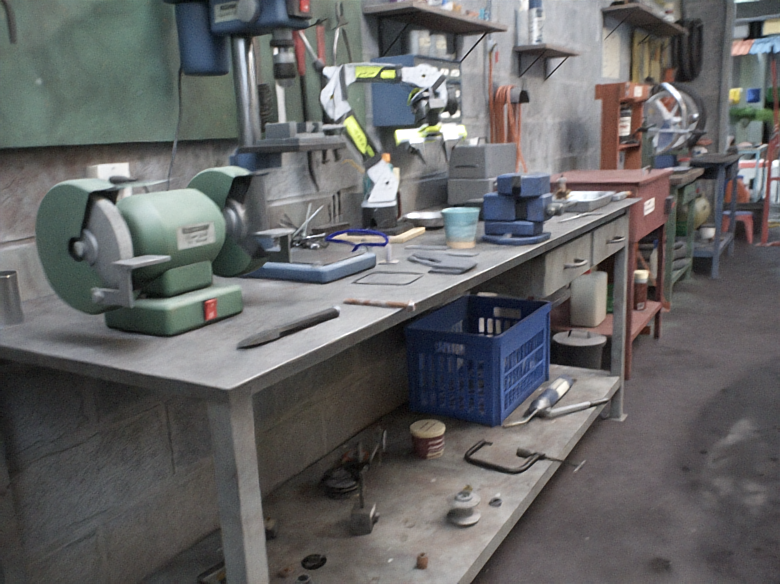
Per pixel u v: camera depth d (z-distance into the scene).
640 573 1.829
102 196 0.979
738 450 2.481
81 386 1.448
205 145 1.684
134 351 0.969
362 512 1.733
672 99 6.187
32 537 1.380
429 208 2.611
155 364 0.907
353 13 2.099
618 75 4.900
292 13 1.325
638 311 3.580
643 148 4.372
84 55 1.355
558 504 2.180
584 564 1.877
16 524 1.283
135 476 1.585
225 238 1.184
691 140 4.806
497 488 1.930
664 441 2.576
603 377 2.739
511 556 1.926
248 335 1.022
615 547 1.946
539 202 1.688
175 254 1.036
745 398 2.937
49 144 1.308
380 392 2.480
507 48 3.202
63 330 1.098
